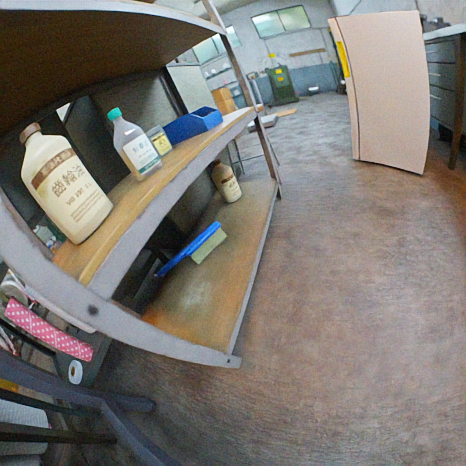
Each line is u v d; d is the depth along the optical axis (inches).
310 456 6.19
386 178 27.52
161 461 4.14
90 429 8.88
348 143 42.84
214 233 24.02
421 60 8.45
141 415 12.64
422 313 11.39
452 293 10.03
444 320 9.04
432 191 20.33
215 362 12.15
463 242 12.07
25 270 2.67
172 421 12.04
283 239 27.09
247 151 63.75
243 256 21.33
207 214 31.32
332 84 140.15
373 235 21.05
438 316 9.85
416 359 8.65
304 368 13.77
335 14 68.20
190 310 18.26
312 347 15.03
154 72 19.28
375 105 22.57
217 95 77.25
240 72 19.54
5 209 1.97
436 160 24.38
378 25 8.92
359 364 11.73
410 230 18.57
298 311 18.49
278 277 22.74
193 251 22.28
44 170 4.66
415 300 12.80
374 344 12.37
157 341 7.63
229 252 22.66
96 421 10.59
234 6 85.21
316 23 87.44
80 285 4.66
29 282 2.75
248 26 109.98
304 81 149.07
